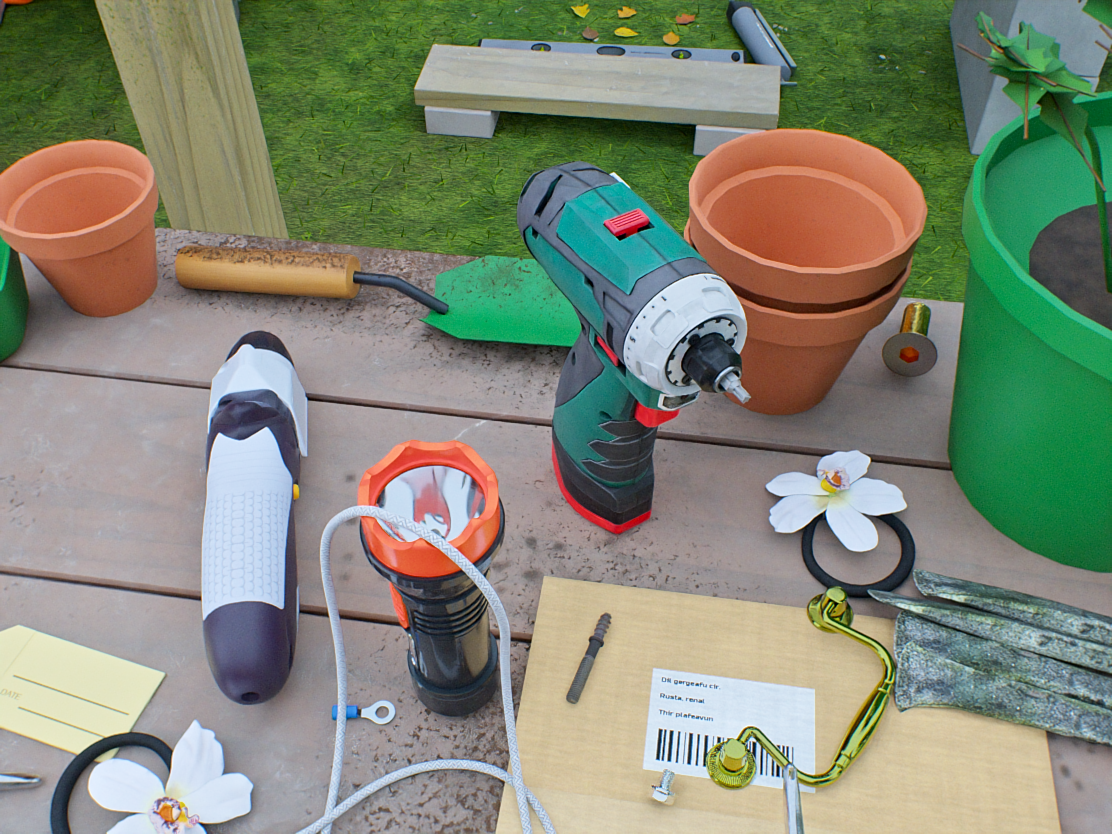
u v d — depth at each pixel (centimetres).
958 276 200.2
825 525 58.1
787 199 61.7
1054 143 54.7
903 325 65.7
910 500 59.1
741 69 227.7
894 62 248.6
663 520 58.4
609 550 57.1
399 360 66.4
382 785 48.5
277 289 68.2
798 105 237.4
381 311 69.3
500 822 47.2
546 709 50.7
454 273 69.5
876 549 57.0
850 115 234.7
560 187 47.3
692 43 254.7
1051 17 201.3
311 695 51.8
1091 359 44.1
